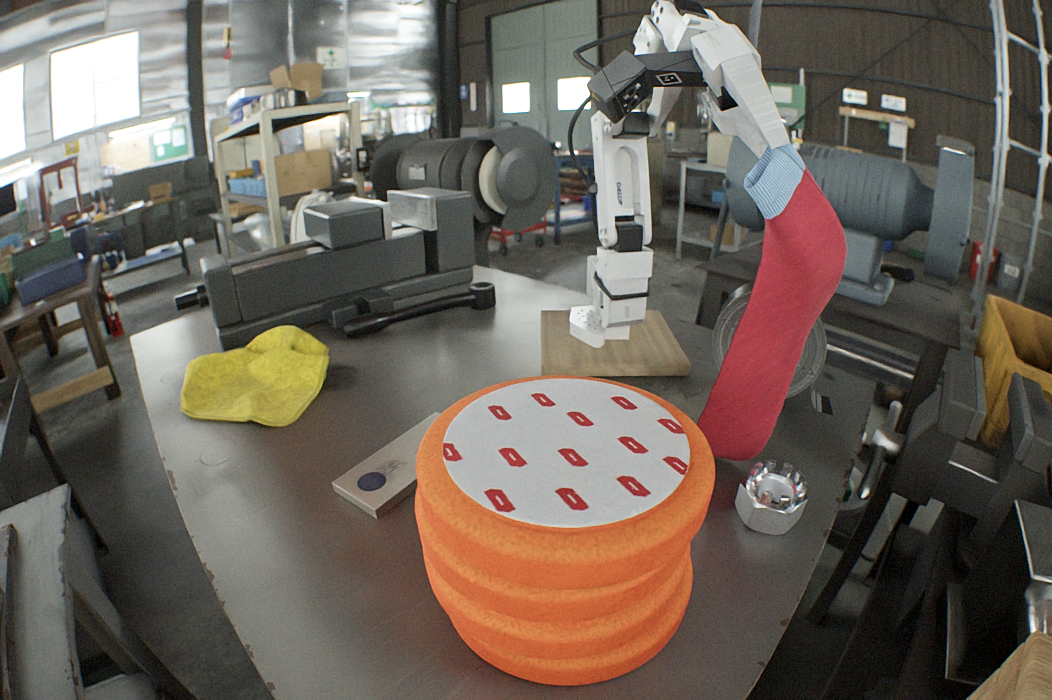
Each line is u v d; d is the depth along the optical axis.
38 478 1.408
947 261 0.631
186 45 6.273
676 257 4.157
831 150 0.788
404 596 0.272
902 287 0.901
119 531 1.250
